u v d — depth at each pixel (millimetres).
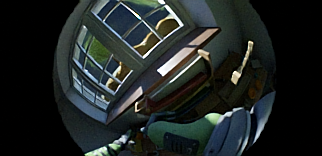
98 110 564
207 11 182
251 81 132
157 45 430
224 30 234
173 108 225
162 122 71
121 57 398
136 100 314
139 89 352
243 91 157
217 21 197
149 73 389
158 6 271
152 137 58
